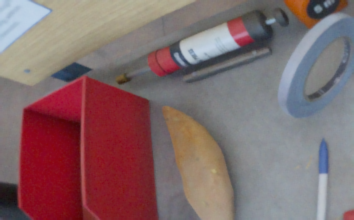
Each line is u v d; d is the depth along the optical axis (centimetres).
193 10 174.0
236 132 40.4
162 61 45.9
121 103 45.3
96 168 37.8
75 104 49.6
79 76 64.7
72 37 51.6
